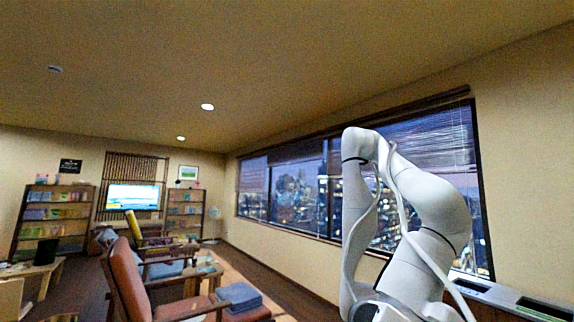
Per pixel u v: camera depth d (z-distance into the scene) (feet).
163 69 6.444
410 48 5.209
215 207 18.199
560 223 4.186
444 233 1.137
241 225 16.042
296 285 10.168
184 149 18.489
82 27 4.905
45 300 8.591
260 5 4.129
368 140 1.955
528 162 4.575
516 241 4.593
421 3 4.003
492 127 5.081
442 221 1.079
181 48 5.458
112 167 15.543
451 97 5.775
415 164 6.320
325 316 7.763
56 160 14.006
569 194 4.141
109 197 15.027
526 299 4.175
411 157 6.358
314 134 10.045
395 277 0.972
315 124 10.373
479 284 4.699
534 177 4.489
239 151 17.966
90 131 13.969
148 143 16.980
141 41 5.252
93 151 15.044
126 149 16.121
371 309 0.919
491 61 5.244
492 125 5.085
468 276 5.029
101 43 5.398
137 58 5.942
